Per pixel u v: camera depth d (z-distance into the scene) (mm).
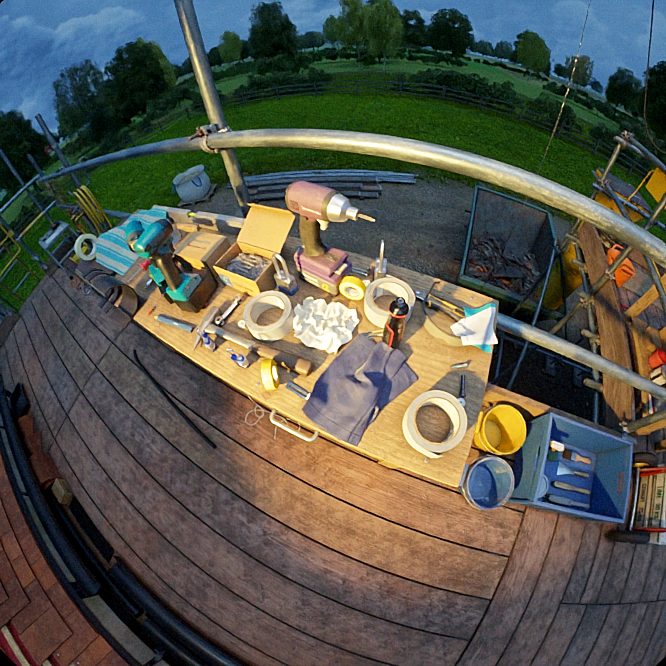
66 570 537
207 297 636
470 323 538
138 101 22466
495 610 645
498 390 1057
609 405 1032
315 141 502
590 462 910
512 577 722
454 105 12730
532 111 11183
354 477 1087
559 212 6037
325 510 1013
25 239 10284
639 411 995
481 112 12236
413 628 669
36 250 8480
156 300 673
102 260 801
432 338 547
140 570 800
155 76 21775
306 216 486
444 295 605
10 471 722
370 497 1032
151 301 674
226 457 1160
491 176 398
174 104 25012
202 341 585
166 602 719
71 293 1989
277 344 567
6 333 1784
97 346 1583
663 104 11850
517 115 12948
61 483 965
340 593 795
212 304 643
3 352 1671
